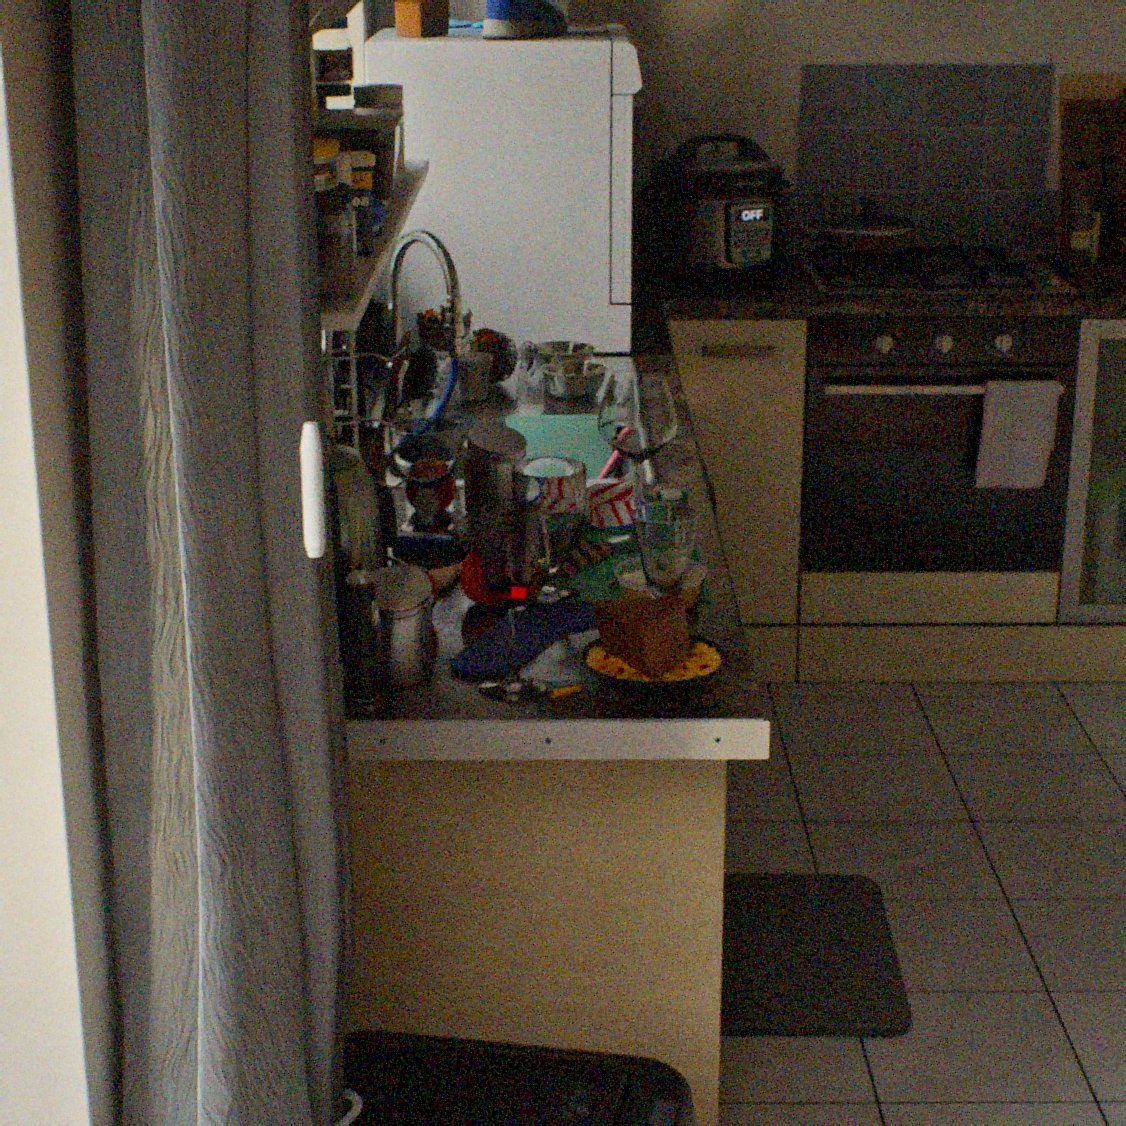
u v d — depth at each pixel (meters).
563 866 2.632
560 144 3.908
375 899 2.645
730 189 4.677
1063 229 5.034
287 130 1.655
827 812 4.195
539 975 2.679
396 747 2.269
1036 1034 3.381
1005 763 4.428
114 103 1.576
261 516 1.743
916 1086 3.235
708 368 4.654
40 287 1.575
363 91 2.906
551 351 3.945
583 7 4.992
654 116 5.072
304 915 1.840
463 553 2.841
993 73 5.036
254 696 1.739
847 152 5.093
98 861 1.768
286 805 1.791
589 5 4.991
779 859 3.992
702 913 2.653
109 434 1.648
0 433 1.554
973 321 4.624
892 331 4.630
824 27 5.009
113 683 1.708
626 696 2.337
